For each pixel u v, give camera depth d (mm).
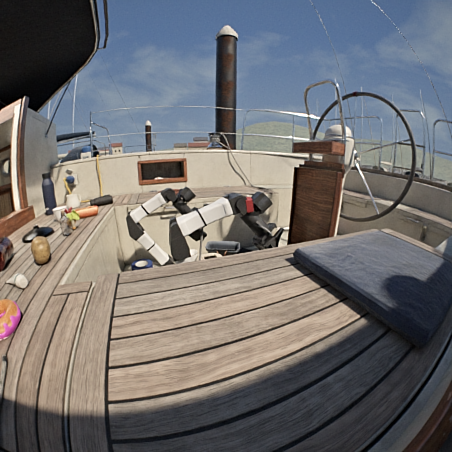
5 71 367
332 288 388
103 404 161
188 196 995
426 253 417
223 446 137
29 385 138
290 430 150
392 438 104
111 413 153
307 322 304
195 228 664
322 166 1046
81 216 875
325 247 475
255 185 1992
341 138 980
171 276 433
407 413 127
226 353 253
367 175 1829
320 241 628
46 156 1185
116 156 1480
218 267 477
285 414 169
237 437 147
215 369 229
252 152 1910
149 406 173
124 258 1292
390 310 264
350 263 394
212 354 251
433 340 214
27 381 142
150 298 359
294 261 502
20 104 629
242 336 282
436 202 1179
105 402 166
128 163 1534
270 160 1985
